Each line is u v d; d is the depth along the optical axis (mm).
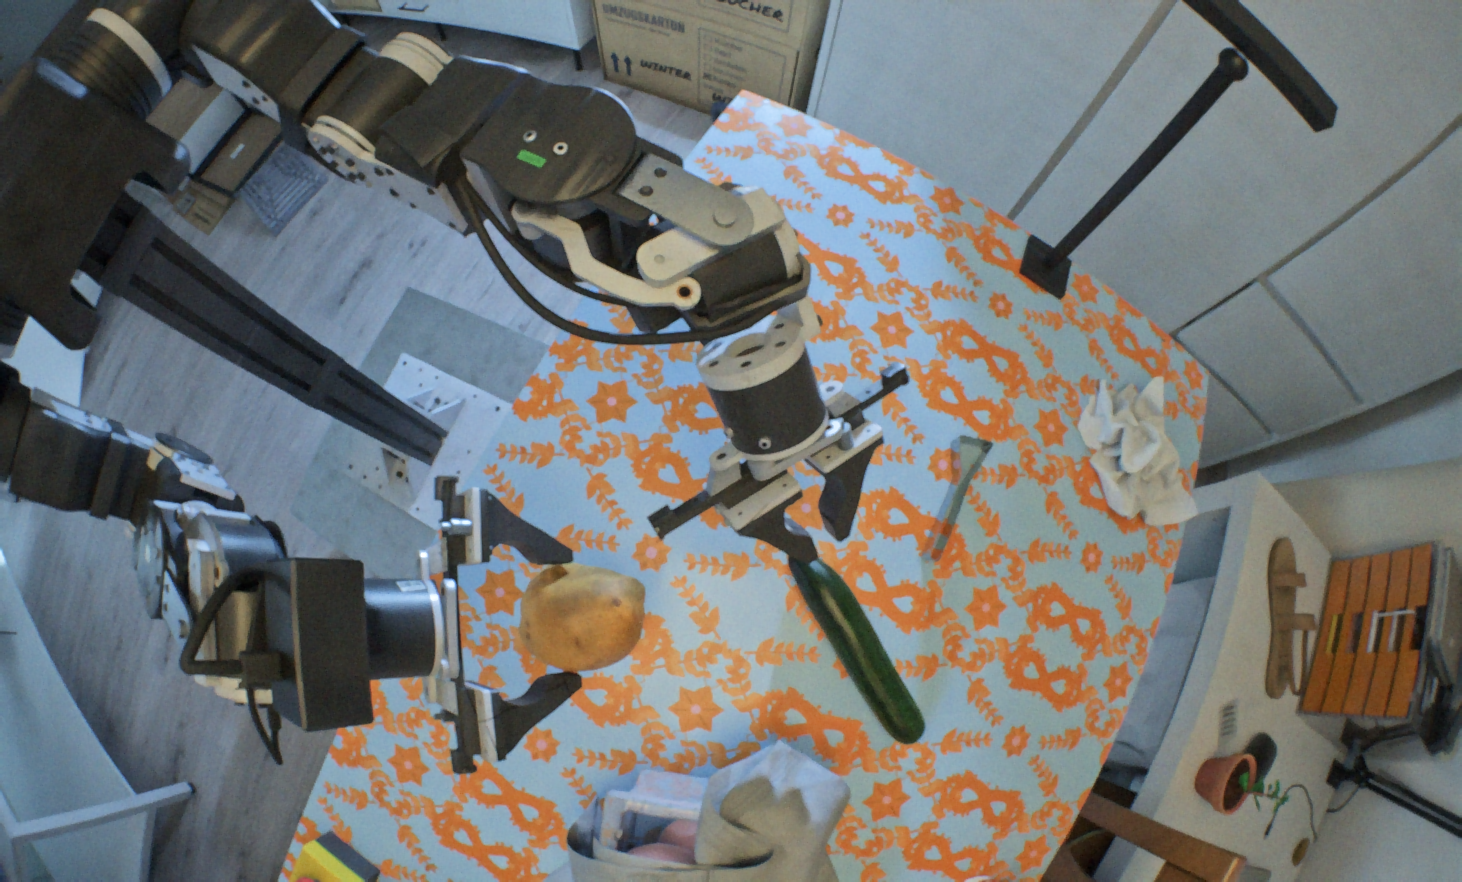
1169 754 489
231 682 191
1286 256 578
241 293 358
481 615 464
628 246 277
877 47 810
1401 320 392
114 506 268
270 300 1422
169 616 193
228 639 195
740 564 474
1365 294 447
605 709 447
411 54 231
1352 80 227
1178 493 474
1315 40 241
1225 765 407
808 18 1044
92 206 175
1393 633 311
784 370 263
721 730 443
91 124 146
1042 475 488
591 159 211
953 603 463
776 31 1122
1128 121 626
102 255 218
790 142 572
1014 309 526
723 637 460
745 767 361
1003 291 531
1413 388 430
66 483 212
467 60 229
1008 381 508
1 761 790
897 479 488
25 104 93
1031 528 477
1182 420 500
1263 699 471
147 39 155
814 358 513
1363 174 315
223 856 1037
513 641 460
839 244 541
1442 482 284
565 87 214
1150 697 695
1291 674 428
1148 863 433
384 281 1420
